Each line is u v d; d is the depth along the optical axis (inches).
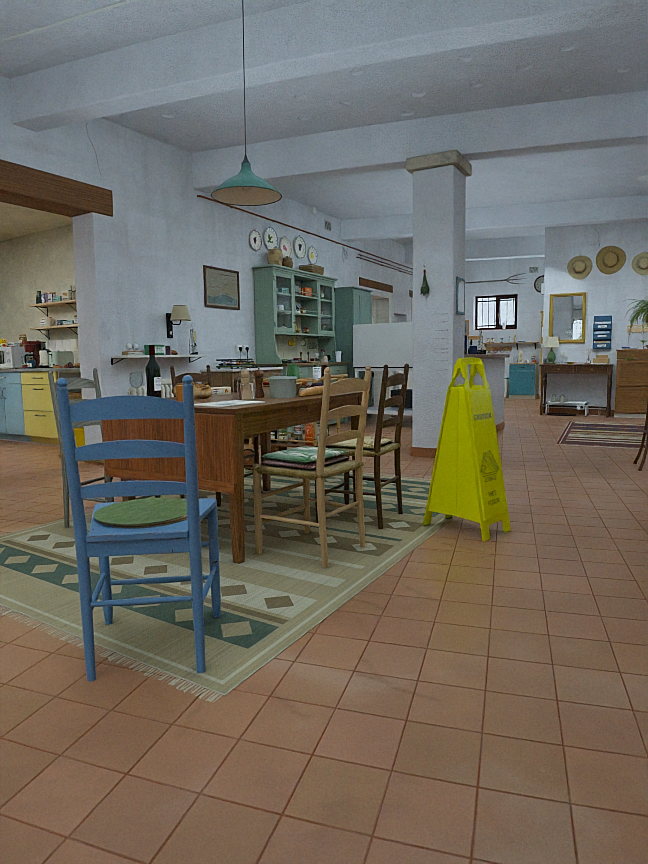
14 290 286.89
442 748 54.53
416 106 192.61
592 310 348.42
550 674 66.99
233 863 41.71
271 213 285.59
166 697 63.58
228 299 259.72
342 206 316.49
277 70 140.40
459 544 114.97
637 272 333.00
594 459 204.54
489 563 104.06
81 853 42.37
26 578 98.61
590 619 80.80
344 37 130.87
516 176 263.56
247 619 82.81
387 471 189.18
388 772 51.40
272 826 45.30
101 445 62.88
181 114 195.90
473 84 177.60
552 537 118.05
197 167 234.38
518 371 488.33
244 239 268.00
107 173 198.47
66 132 183.11
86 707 61.54
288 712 60.76
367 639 76.69
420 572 100.40
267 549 113.36
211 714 60.45
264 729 57.91
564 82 173.94
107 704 62.14
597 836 43.26
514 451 224.30
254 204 133.65
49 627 80.48
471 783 49.72
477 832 44.25
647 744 53.82
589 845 42.45
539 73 168.43
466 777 50.49
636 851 41.60
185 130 210.24
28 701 62.46
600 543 113.52
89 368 204.12
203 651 68.61
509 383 493.33
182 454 64.84
